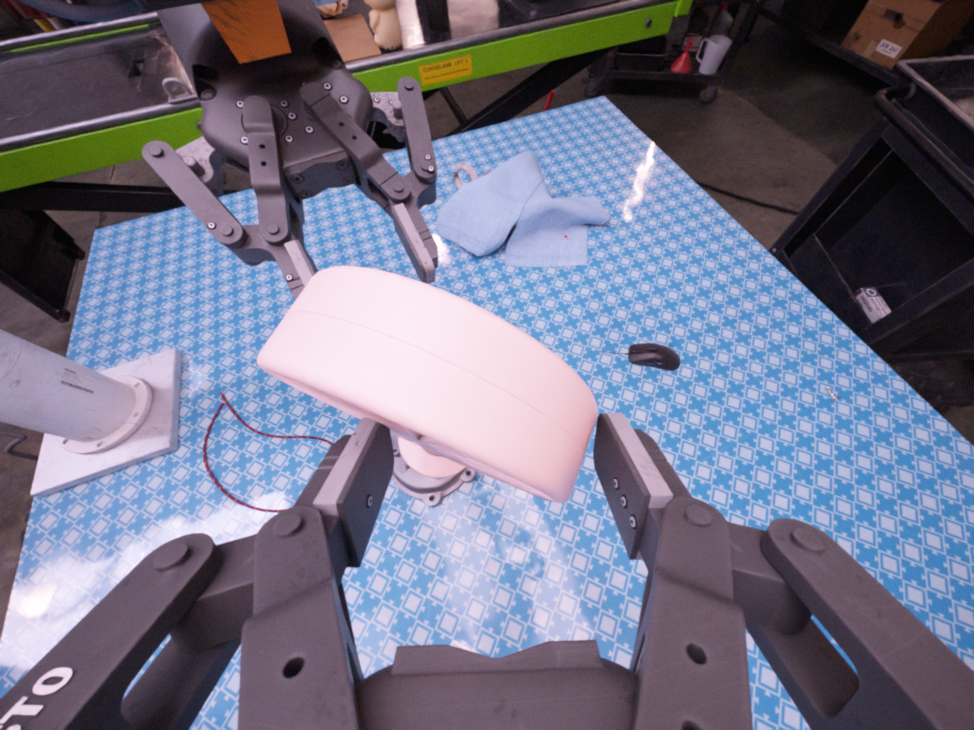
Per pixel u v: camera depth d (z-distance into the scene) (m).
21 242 1.245
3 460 1.334
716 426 0.518
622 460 0.094
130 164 2.210
